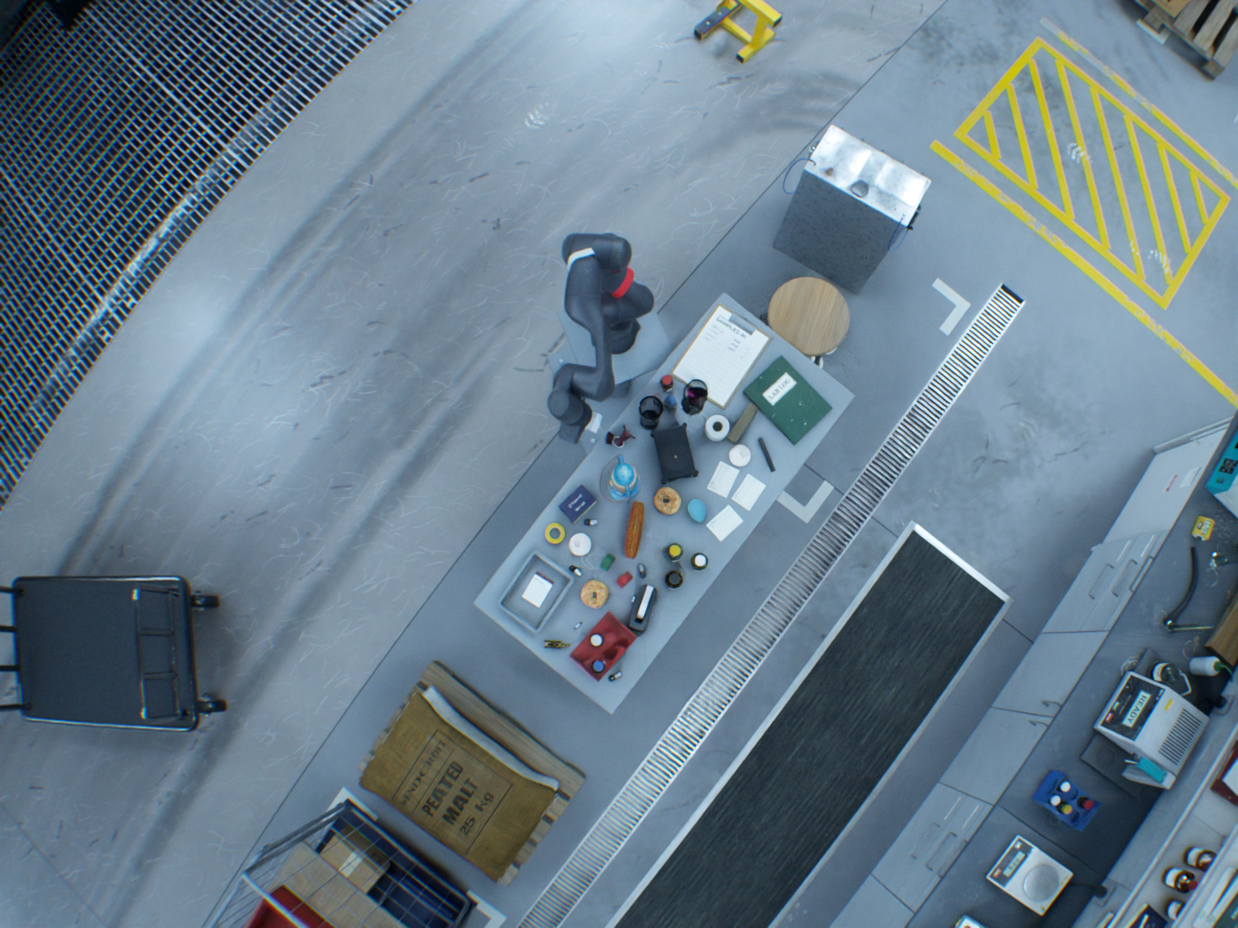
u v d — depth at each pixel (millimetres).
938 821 3832
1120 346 4823
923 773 4254
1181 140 5156
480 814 3287
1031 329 4737
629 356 3574
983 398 4622
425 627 3944
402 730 3329
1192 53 5312
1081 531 4603
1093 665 3551
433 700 3551
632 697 4072
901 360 4575
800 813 4115
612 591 3304
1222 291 5020
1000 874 3304
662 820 3998
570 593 3274
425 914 3543
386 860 3524
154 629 3191
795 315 3859
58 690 3228
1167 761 3345
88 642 3311
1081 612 4101
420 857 3750
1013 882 3283
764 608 4252
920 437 4528
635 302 3208
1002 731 3946
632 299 3193
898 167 3828
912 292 4647
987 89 4949
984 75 4963
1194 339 4925
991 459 4576
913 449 4510
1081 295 4829
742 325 3539
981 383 4633
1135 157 5062
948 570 4439
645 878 3932
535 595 3239
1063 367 4735
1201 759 3435
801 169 4652
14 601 3184
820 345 3857
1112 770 3473
